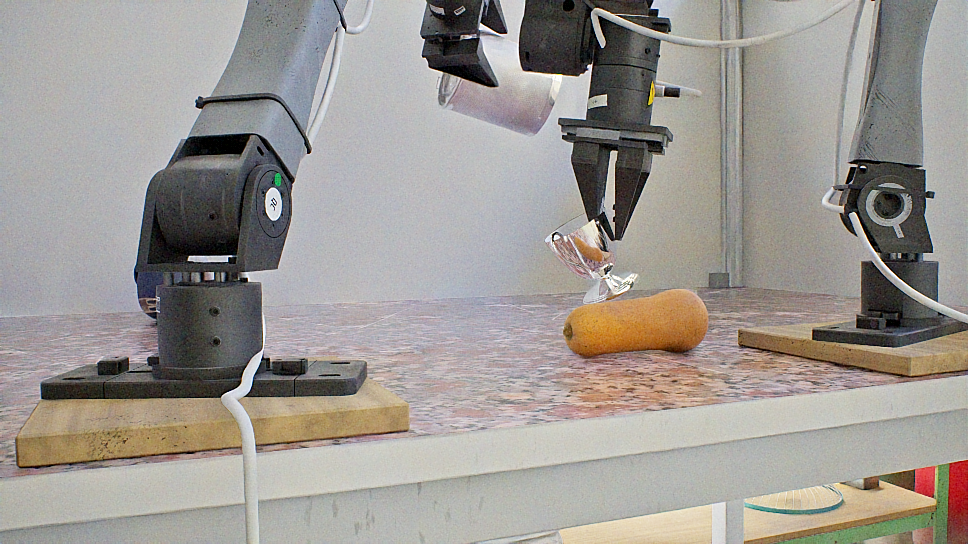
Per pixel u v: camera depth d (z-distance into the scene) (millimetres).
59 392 491
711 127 1605
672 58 1566
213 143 564
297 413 453
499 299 1386
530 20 800
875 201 713
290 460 440
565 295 1453
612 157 1527
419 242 1399
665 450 539
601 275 840
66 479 400
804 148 1447
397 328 988
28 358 773
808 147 1438
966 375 629
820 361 705
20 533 402
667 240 1579
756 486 568
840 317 1044
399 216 1384
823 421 575
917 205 704
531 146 1467
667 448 528
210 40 1261
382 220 1373
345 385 497
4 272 1171
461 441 476
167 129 1244
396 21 1367
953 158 1173
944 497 2356
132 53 1221
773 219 1527
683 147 1583
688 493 547
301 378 500
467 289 1434
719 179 1617
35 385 632
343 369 532
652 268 1570
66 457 411
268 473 436
